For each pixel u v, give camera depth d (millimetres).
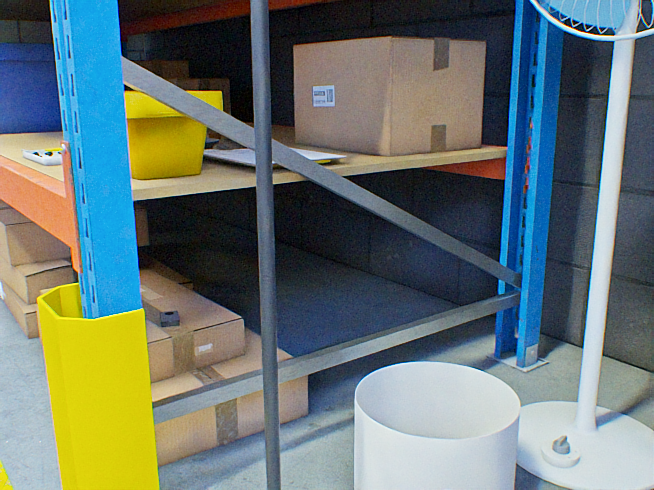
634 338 1632
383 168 1346
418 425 1273
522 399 1482
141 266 2291
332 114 1595
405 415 1263
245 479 1192
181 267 2558
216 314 1444
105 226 918
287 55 2675
